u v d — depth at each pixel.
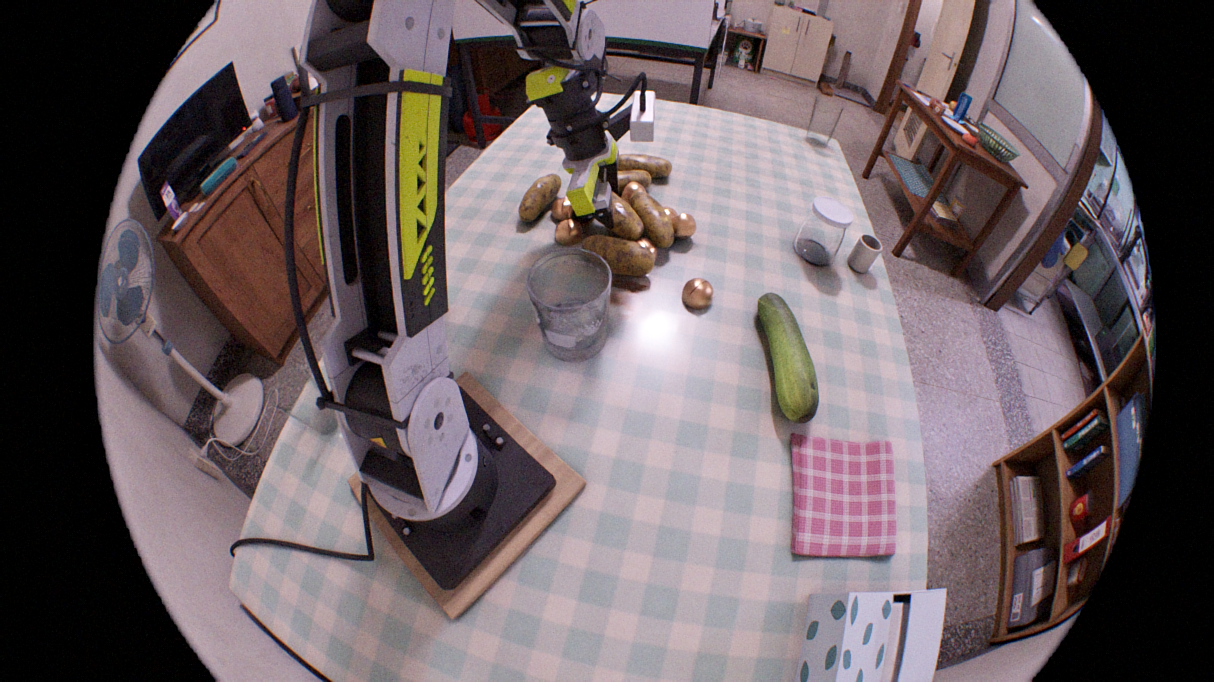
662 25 1.329
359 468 0.230
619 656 0.259
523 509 0.307
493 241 0.531
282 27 0.852
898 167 1.844
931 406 1.226
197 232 0.685
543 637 0.266
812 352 0.441
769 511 0.335
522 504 0.309
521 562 0.303
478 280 0.487
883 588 0.283
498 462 0.329
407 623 0.257
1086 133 0.542
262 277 1.032
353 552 0.287
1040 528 0.779
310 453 0.338
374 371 0.213
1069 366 1.361
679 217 0.513
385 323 0.225
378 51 0.112
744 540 0.319
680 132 0.749
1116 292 1.154
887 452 0.346
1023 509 0.842
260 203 0.932
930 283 1.625
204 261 0.744
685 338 0.446
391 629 0.251
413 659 0.238
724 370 0.423
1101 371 1.068
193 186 0.756
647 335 0.446
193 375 0.822
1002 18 0.875
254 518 0.282
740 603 0.286
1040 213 1.064
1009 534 0.844
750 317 0.467
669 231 0.499
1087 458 0.564
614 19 1.348
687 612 0.283
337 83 0.136
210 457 0.886
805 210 0.610
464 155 2.082
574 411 0.389
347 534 0.296
